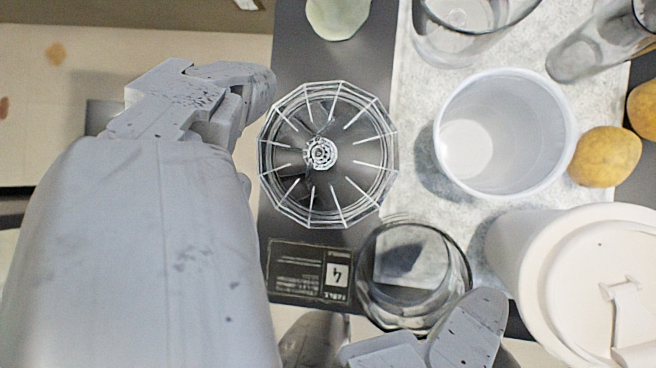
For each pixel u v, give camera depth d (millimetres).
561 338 184
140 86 95
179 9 941
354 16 306
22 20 1134
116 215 54
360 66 331
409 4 320
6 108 1178
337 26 310
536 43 307
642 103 273
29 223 56
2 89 1179
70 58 1145
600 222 188
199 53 1088
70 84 1147
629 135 258
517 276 200
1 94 1180
